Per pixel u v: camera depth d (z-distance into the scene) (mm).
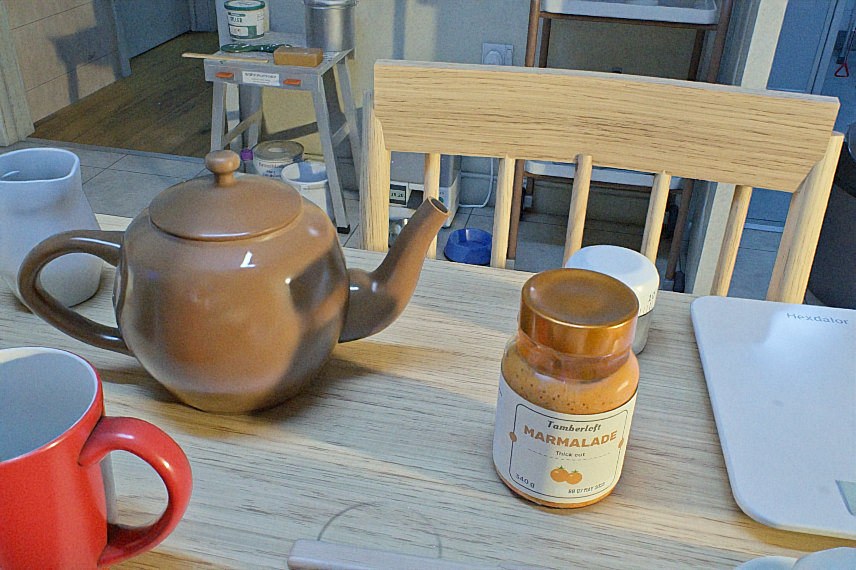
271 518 418
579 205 716
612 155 698
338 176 2249
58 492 336
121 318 451
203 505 424
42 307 476
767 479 427
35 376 385
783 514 406
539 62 2197
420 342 558
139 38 3821
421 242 482
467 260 2176
